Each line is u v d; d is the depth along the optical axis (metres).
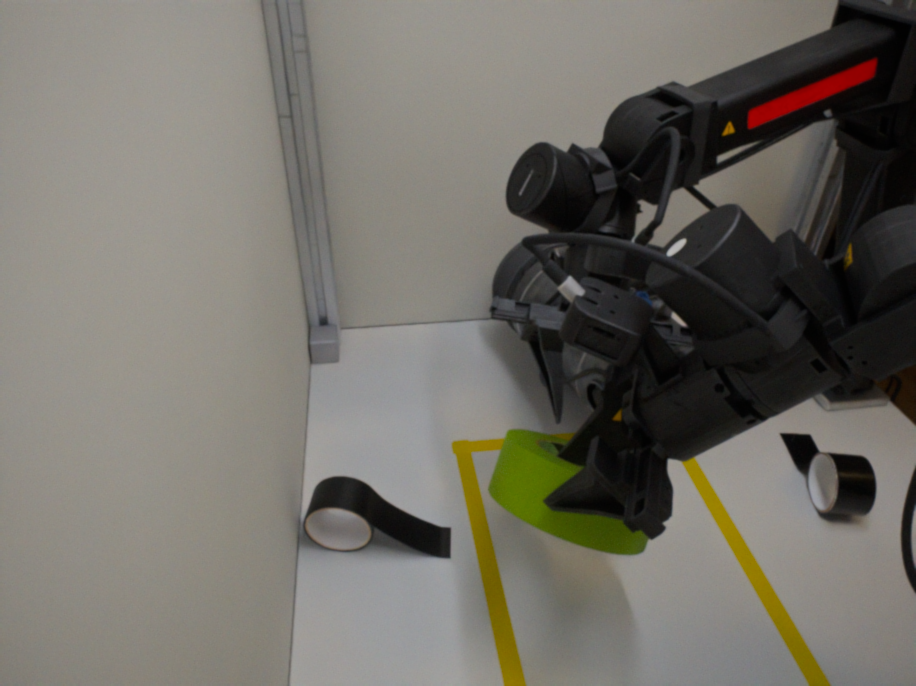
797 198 0.915
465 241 0.882
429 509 0.676
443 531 0.653
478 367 0.869
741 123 0.525
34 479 0.172
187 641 0.287
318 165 0.752
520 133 0.804
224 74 0.449
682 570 0.621
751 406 0.376
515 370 0.865
